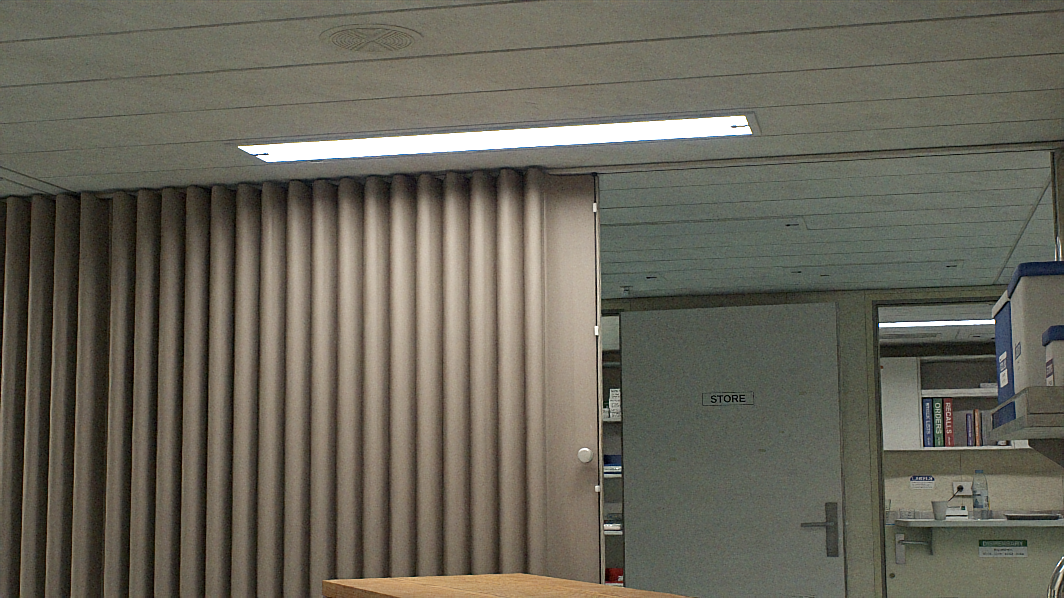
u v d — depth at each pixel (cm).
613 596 299.3
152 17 278.0
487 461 406.7
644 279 647.9
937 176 432.9
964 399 985.8
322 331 420.2
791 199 467.3
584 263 413.5
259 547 417.0
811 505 672.9
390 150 390.2
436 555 408.2
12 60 305.3
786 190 451.8
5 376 439.5
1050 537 664.2
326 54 303.3
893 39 296.4
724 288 684.0
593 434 407.7
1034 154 404.2
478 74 319.1
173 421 428.9
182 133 370.7
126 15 276.7
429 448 409.8
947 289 685.2
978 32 292.3
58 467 433.4
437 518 409.7
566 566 404.8
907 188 450.3
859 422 687.1
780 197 462.9
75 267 442.8
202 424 427.9
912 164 415.7
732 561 681.3
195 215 432.5
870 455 684.2
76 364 440.2
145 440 429.2
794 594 671.1
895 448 961.7
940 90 336.1
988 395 956.0
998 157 407.6
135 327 432.7
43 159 398.7
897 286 682.7
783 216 497.4
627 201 467.3
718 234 529.0
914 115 359.4
